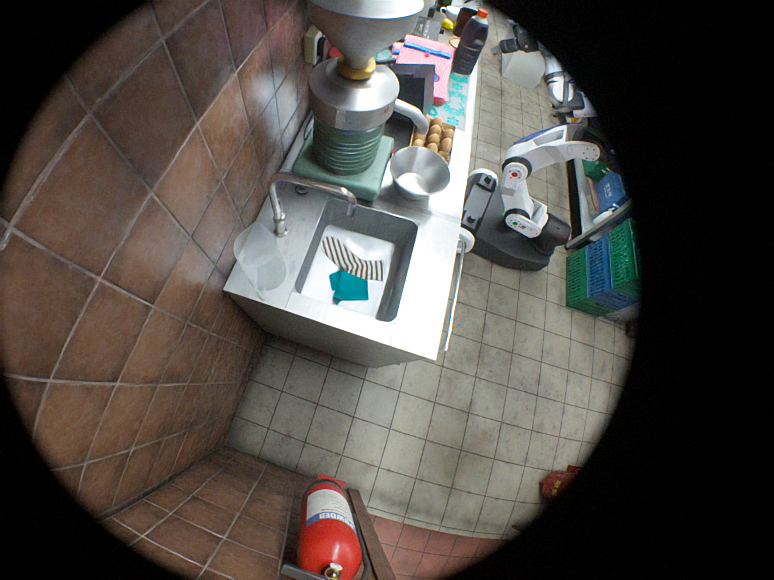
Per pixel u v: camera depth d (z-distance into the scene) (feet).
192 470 3.152
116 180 1.158
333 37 1.604
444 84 3.359
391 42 1.613
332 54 3.101
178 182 1.577
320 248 3.387
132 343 1.606
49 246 0.942
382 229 3.222
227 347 3.302
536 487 4.260
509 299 5.466
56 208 0.924
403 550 4.013
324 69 2.088
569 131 3.579
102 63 0.867
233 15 1.452
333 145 2.457
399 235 3.218
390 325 2.531
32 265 0.890
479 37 3.252
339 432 4.680
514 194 4.694
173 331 2.030
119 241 1.292
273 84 2.294
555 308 5.396
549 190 6.409
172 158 1.471
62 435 1.189
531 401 4.797
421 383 4.945
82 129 0.916
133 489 1.996
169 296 1.852
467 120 3.417
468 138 3.306
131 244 1.375
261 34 1.813
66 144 0.881
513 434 4.612
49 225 0.916
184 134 1.483
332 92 2.031
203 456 3.630
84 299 1.178
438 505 4.255
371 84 2.011
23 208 0.796
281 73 2.344
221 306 2.776
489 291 5.523
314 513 2.132
